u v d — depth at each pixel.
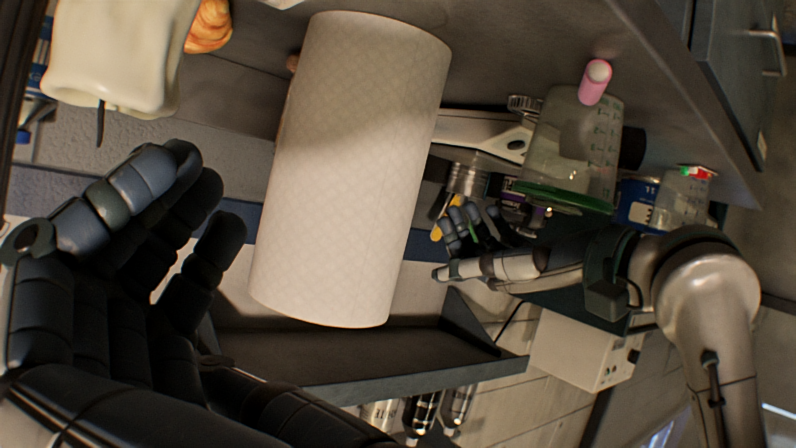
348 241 0.352
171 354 0.129
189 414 0.060
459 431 1.271
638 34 0.251
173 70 0.140
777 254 1.577
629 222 0.796
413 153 0.370
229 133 0.709
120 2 0.118
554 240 0.436
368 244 0.359
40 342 0.070
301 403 0.117
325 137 0.346
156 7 0.125
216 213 0.155
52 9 0.402
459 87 0.516
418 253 1.041
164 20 0.127
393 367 0.811
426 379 0.796
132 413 0.058
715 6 0.388
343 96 0.343
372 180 0.352
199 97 0.644
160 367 0.126
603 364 1.078
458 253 0.458
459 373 0.856
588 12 0.242
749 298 0.288
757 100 0.603
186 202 0.135
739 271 0.284
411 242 1.020
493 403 1.404
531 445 1.677
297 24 0.407
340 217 0.349
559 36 0.290
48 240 0.083
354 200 0.350
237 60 0.649
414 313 1.074
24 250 0.081
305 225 0.350
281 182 0.363
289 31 0.437
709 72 0.415
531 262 0.391
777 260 1.575
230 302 0.769
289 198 0.356
